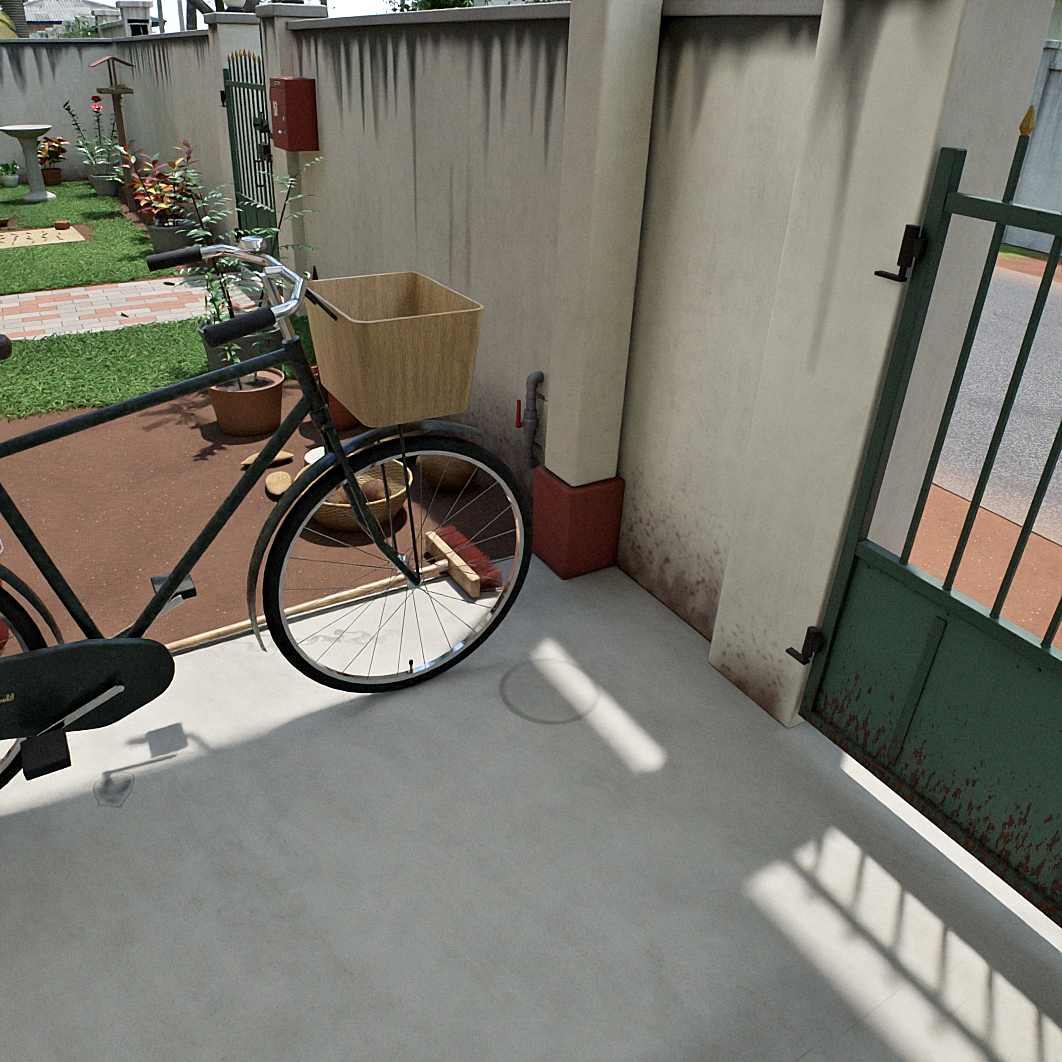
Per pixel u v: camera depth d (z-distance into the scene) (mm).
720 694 2112
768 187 1777
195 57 5989
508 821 1735
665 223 2084
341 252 4162
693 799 1806
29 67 8916
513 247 2738
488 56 2604
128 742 1877
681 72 1915
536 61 2393
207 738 1902
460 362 1579
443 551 2526
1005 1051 1330
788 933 1525
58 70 9071
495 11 2479
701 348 2076
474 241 2956
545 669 2173
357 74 3516
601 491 2448
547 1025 1360
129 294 5219
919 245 1413
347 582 2485
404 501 2780
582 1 1884
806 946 1502
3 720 1521
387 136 3391
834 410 1677
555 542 2525
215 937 1470
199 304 5056
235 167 5410
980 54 1324
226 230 6251
